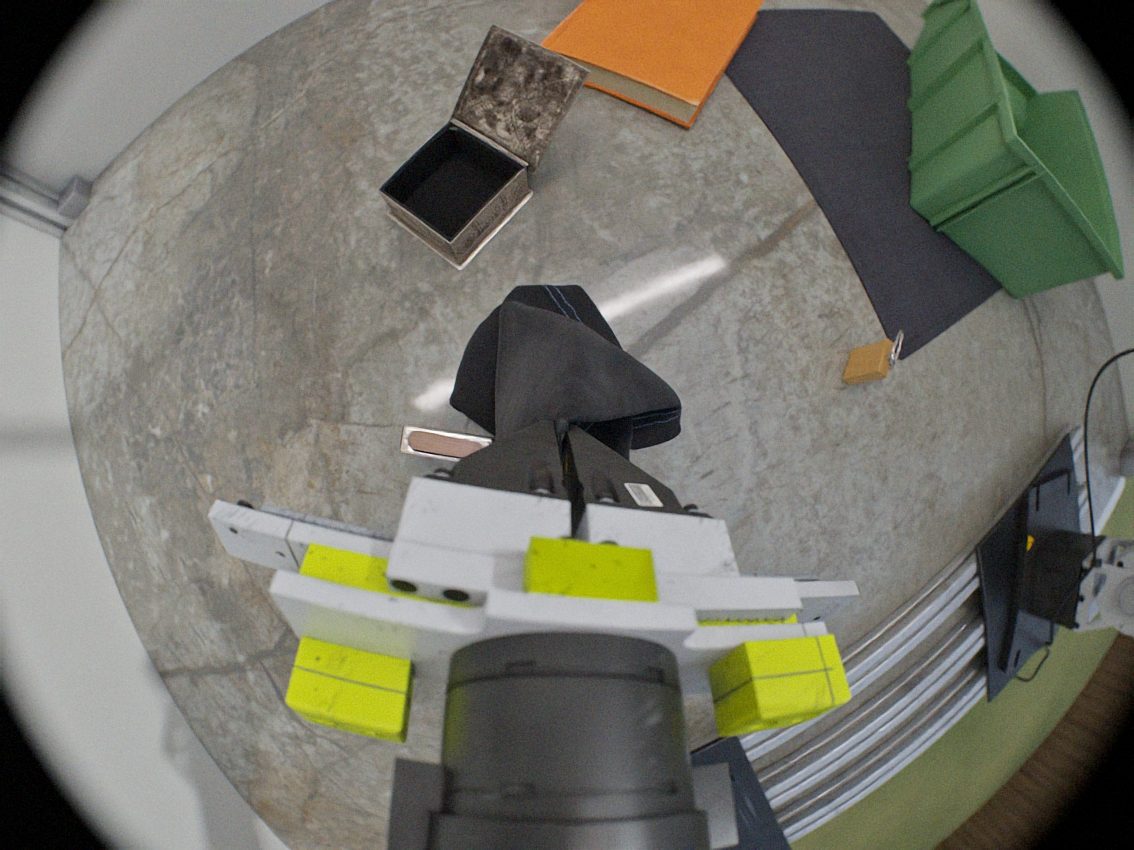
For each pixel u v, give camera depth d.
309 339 0.314
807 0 0.352
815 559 0.323
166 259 0.309
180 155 0.313
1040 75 0.274
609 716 0.073
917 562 0.328
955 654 0.296
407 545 0.099
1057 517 0.291
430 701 0.306
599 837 0.053
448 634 0.088
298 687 0.085
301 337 0.314
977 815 1.403
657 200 0.329
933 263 0.338
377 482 0.312
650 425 0.319
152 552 0.298
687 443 0.322
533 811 0.058
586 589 0.091
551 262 0.323
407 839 0.058
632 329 0.324
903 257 0.336
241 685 0.298
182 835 0.182
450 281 0.320
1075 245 0.215
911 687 0.298
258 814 0.288
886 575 0.326
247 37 0.304
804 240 0.333
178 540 0.301
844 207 0.334
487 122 0.282
